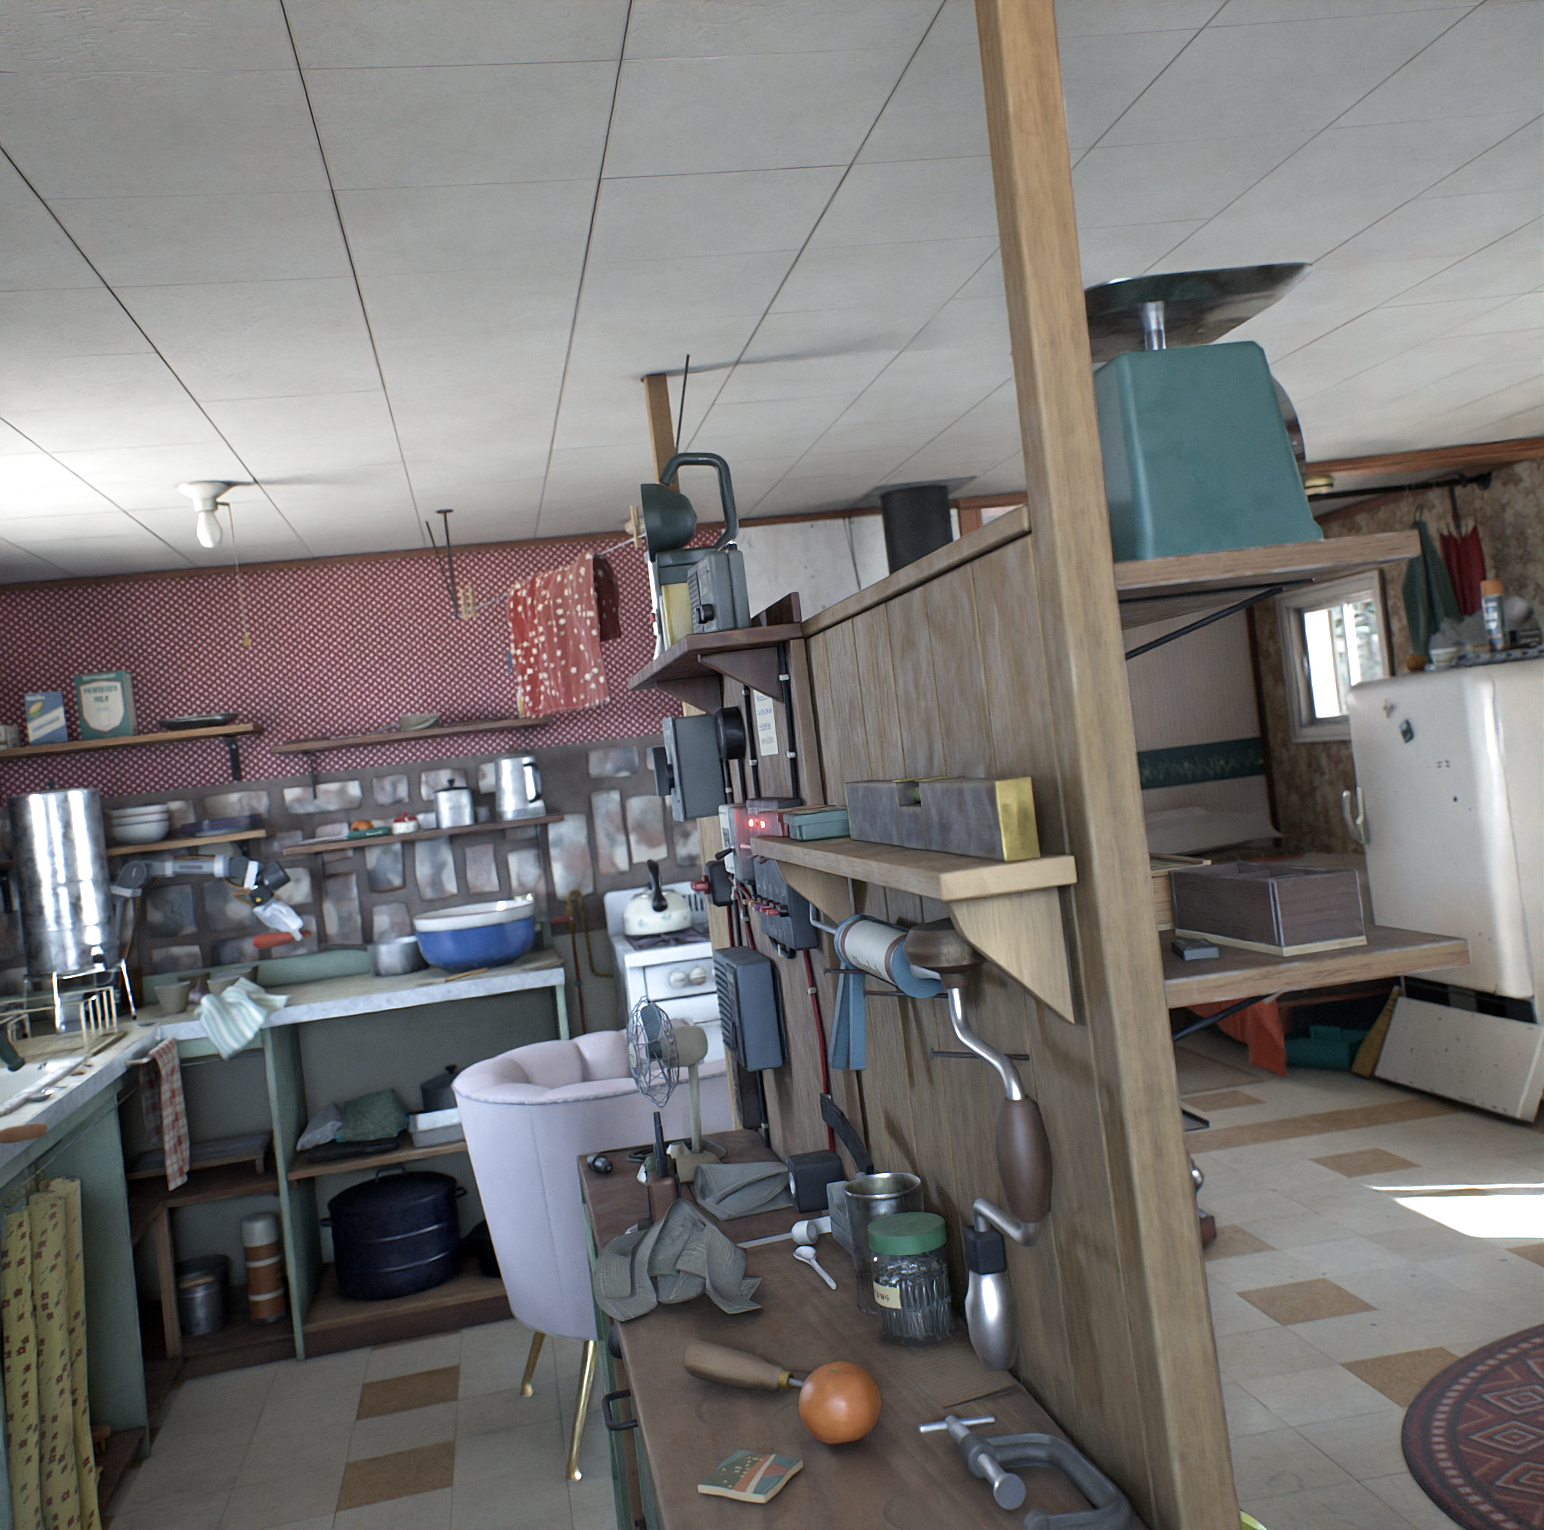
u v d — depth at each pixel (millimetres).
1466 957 1105
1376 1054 5765
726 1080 3291
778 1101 2349
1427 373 4027
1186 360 1142
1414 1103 5387
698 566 1969
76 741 4646
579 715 4895
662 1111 3244
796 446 3907
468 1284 4332
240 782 4717
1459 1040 5362
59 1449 2834
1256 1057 5958
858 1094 1861
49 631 4640
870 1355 1435
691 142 1936
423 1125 4456
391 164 1901
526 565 4877
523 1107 3250
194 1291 4264
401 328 2551
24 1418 2800
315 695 4762
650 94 1788
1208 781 7859
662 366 2976
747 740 2238
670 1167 1980
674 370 3017
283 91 1686
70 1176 3673
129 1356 3688
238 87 1668
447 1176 4500
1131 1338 1097
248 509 3899
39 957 4166
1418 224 2702
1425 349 3728
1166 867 1326
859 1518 1145
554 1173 3242
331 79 1671
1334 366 3782
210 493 3542
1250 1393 3309
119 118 1713
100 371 2614
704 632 1981
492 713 4850
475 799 4832
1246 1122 5365
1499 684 5131
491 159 1918
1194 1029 1173
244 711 4726
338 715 4772
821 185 2134
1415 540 1105
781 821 1698
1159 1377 1053
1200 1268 1057
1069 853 1097
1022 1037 1242
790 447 3911
